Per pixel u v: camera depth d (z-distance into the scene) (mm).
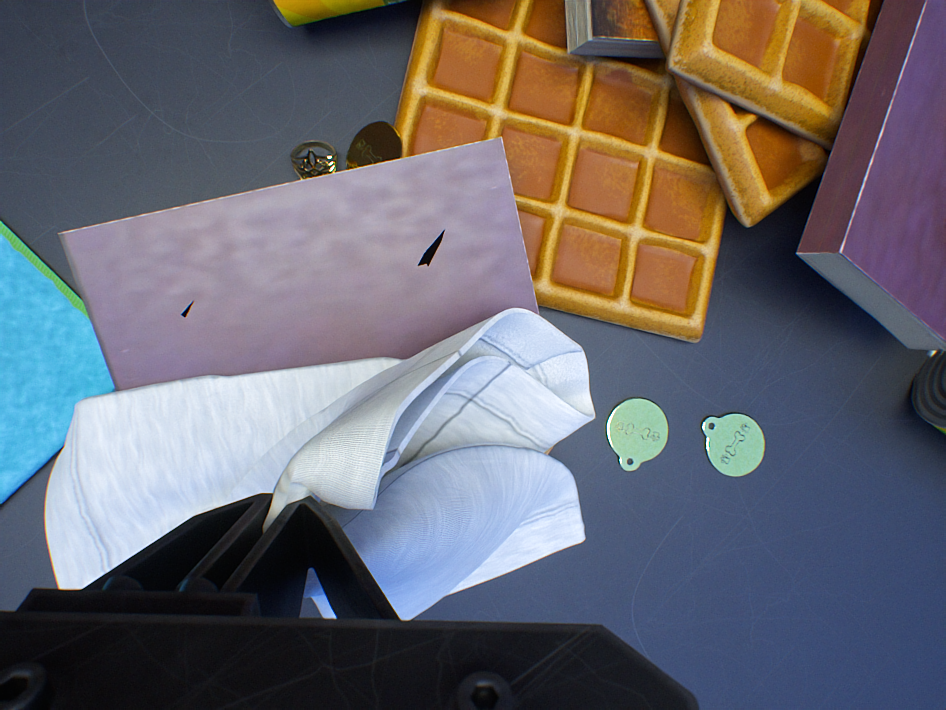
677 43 242
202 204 243
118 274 242
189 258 246
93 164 279
